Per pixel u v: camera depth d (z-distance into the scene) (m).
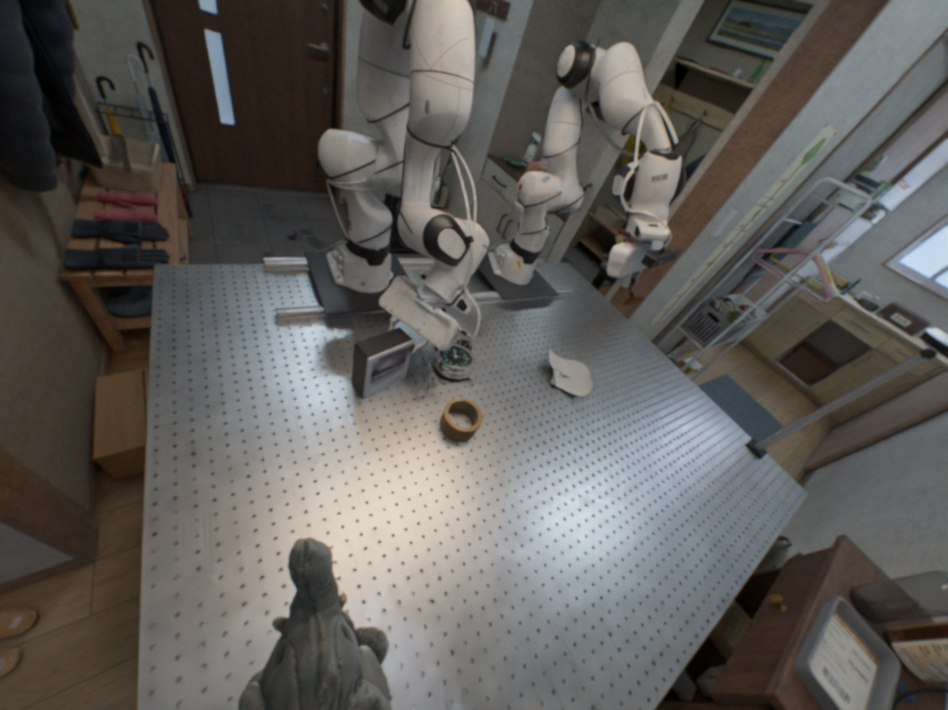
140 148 1.619
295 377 0.760
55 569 0.906
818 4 0.971
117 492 1.096
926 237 2.745
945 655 0.572
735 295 2.264
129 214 1.361
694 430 1.099
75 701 0.800
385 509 0.633
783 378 3.369
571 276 1.610
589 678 0.552
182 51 1.956
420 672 0.492
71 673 0.825
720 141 1.224
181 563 0.489
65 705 0.791
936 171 2.569
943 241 2.680
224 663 0.436
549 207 1.113
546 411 0.941
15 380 0.832
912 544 1.055
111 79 1.806
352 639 0.362
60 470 0.932
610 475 0.858
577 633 0.591
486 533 0.660
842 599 0.652
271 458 0.627
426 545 0.611
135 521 1.061
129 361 1.399
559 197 1.094
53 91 0.953
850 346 3.166
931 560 0.945
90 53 1.710
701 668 0.907
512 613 0.581
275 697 0.302
